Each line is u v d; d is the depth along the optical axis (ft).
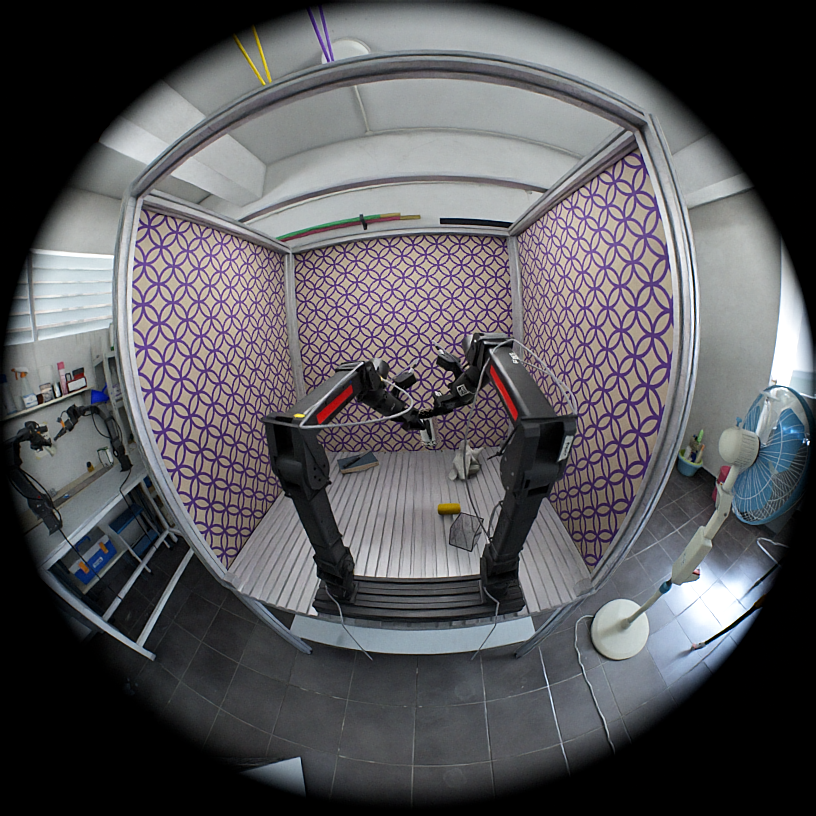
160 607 1.580
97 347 2.360
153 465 1.031
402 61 0.282
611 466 1.478
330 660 2.188
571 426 0.900
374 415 3.935
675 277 0.594
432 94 2.084
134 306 0.864
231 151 2.342
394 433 4.016
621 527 1.110
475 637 2.154
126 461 2.330
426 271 3.221
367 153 3.840
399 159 3.911
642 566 2.646
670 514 3.458
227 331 2.090
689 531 2.595
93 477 1.814
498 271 3.151
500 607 1.303
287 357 3.479
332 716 1.168
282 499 2.914
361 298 3.382
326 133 3.174
